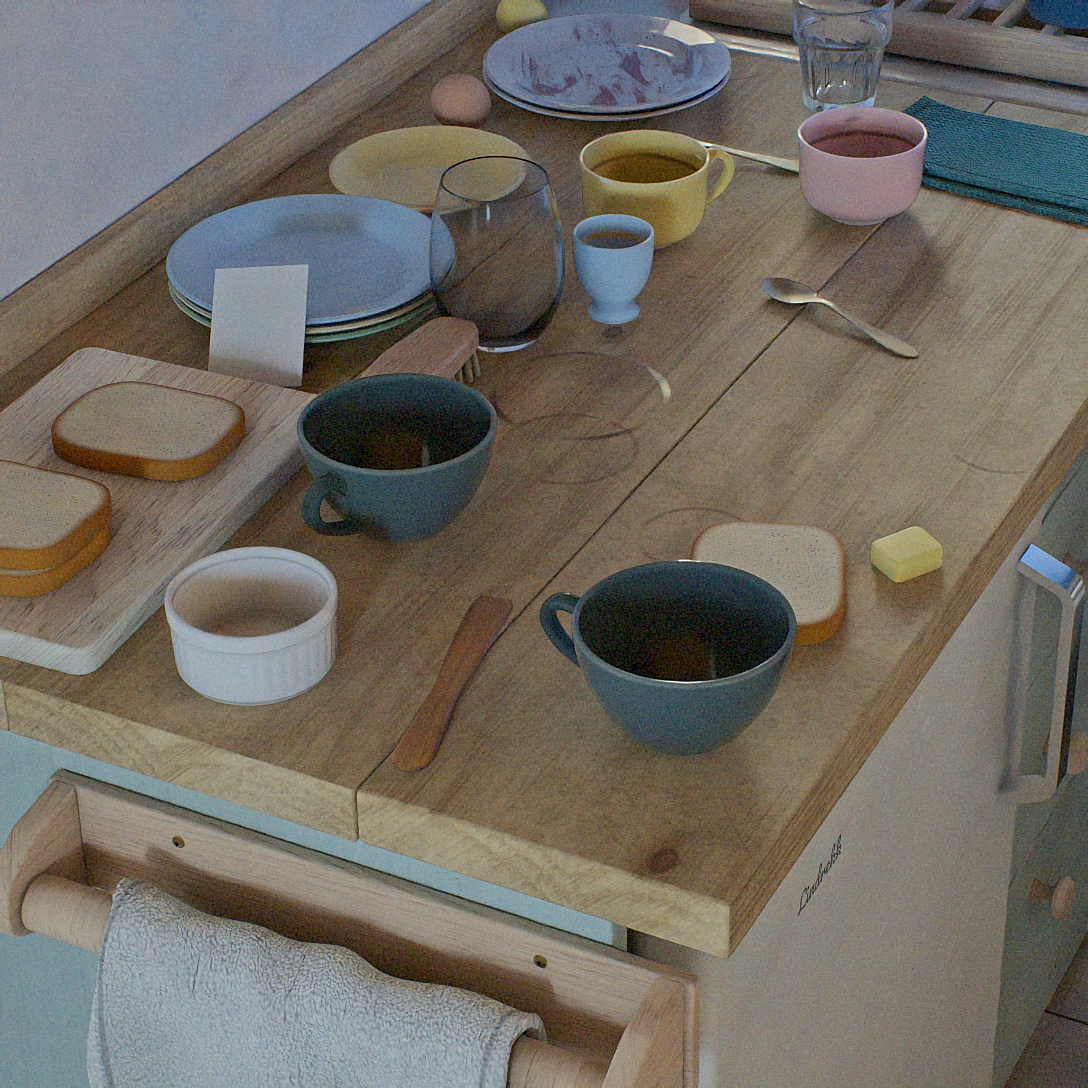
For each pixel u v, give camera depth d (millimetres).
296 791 1457
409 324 1861
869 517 1648
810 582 1566
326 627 1500
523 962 1443
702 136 2105
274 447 1693
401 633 1556
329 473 1578
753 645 1476
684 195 1910
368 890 1471
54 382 1765
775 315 1863
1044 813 2248
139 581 1571
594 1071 1388
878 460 1703
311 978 1439
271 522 1656
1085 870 2447
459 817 1416
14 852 1514
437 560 1618
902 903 1759
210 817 1518
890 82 2183
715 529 1614
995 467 1694
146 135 1924
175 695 1510
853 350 1820
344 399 1653
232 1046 1481
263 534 1645
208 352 1833
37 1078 1713
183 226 1957
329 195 1953
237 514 1640
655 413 1756
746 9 2282
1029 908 2281
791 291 1886
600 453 1716
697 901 1362
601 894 1390
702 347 1828
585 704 1496
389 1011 1419
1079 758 2176
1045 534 2034
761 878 1386
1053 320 1850
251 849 1499
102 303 1890
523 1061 1398
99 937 1496
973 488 1674
